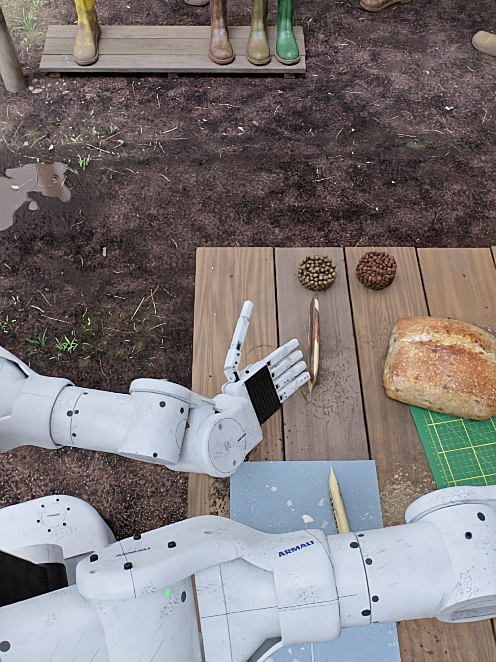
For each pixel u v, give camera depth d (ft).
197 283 3.926
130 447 2.444
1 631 1.464
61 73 9.199
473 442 3.375
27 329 6.868
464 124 8.773
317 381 3.572
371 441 3.383
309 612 1.647
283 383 3.209
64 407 2.527
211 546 1.644
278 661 2.809
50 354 6.708
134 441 2.447
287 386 3.246
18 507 4.603
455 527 1.735
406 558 1.695
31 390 2.567
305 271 3.886
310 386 3.491
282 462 3.304
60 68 9.021
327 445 3.367
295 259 4.040
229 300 3.861
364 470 3.288
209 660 1.660
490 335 3.471
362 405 3.502
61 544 4.463
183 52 9.241
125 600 1.498
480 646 2.861
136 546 1.679
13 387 2.600
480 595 1.616
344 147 8.499
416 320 3.495
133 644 1.499
